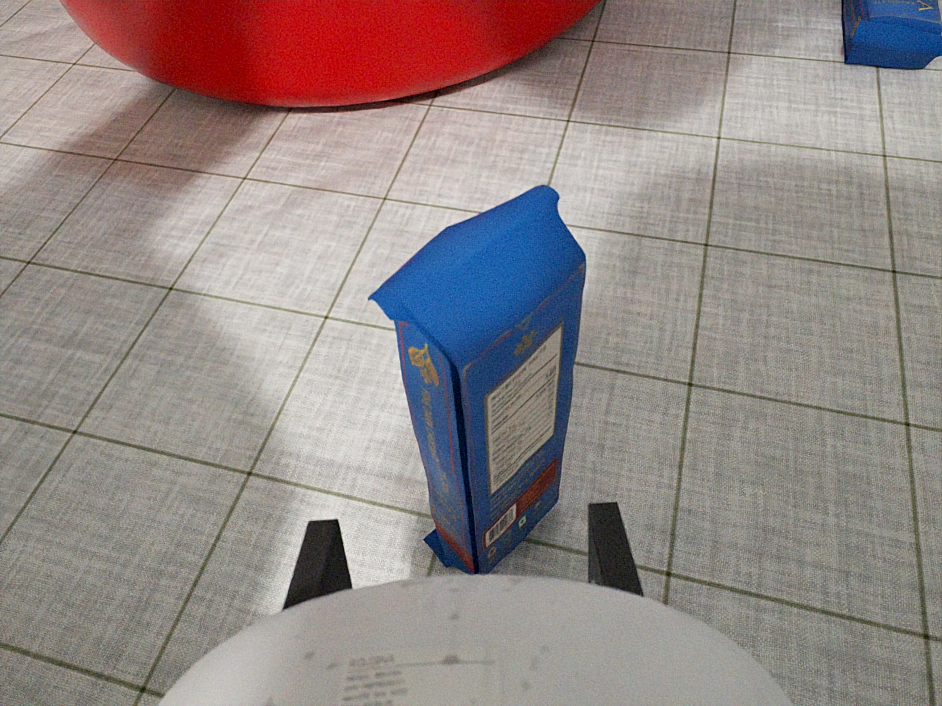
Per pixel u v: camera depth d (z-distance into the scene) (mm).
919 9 314
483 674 60
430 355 123
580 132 316
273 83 308
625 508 212
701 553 203
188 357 256
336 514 217
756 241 271
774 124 310
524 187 297
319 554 97
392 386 243
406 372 136
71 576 211
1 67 378
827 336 243
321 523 103
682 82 332
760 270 262
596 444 225
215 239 291
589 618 67
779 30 351
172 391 248
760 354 241
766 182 289
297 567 95
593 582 100
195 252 287
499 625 65
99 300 275
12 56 384
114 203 308
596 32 361
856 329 244
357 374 247
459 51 307
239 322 264
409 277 117
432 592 70
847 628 189
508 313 117
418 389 136
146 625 201
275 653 67
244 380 249
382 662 62
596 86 335
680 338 247
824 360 238
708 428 226
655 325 251
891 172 288
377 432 233
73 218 304
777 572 198
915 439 219
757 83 328
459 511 168
